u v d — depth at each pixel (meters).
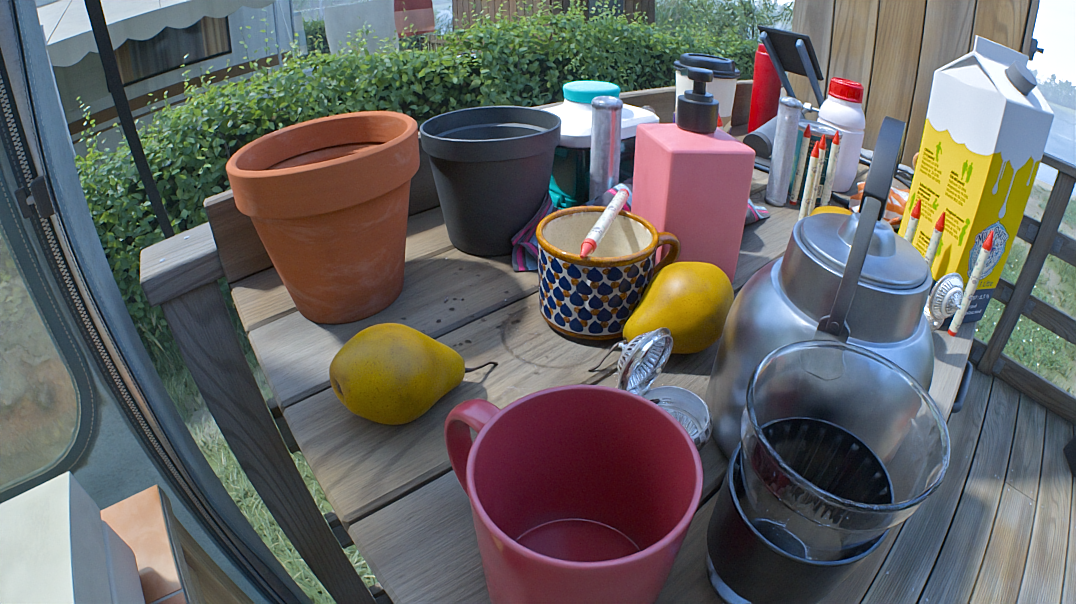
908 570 0.935
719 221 0.401
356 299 0.389
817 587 0.161
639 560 0.139
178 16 2.317
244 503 1.659
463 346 0.378
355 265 0.369
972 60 0.282
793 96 0.797
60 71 2.866
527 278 0.455
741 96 0.890
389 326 0.299
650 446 0.202
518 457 0.211
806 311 0.231
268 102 2.504
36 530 0.222
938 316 0.325
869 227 0.184
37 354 1.818
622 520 0.240
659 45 3.797
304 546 0.695
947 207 0.346
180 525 0.430
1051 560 0.821
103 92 3.257
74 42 1.922
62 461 0.407
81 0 2.518
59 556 0.211
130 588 0.276
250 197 0.313
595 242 0.342
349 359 0.280
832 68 0.913
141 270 0.411
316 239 0.340
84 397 0.411
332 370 0.285
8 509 0.229
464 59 2.978
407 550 0.240
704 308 0.326
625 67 3.563
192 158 2.056
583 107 0.528
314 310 0.391
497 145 0.408
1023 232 1.236
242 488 1.721
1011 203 0.309
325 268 0.359
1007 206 0.310
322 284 0.369
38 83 0.235
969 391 1.430
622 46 3.453
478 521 0.157
